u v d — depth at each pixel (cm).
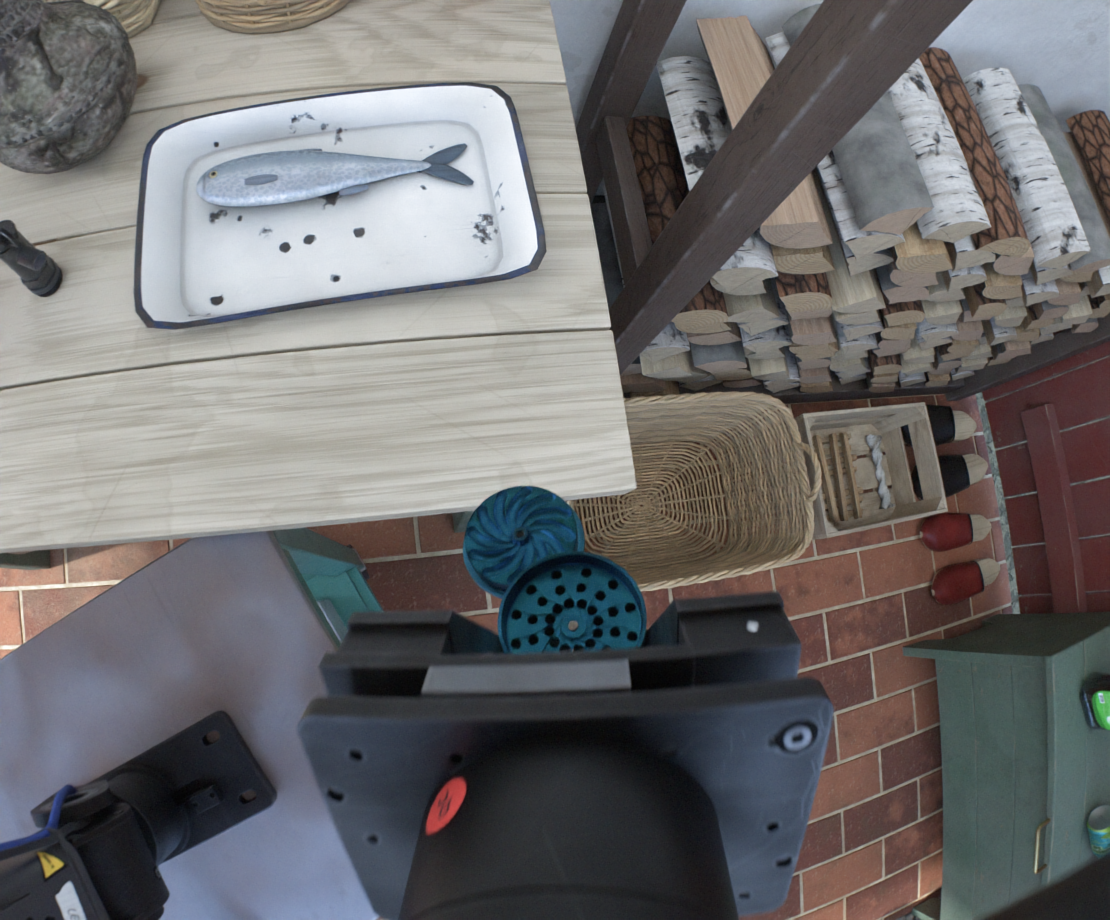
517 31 47.9
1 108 28.1
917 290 76.9
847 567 129.6
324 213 41.3
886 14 26.2
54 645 36.1
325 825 37.8
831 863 116.3
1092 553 111.2
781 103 37.1
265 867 36.3
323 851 37.4
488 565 25.8
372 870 12.4
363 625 14.2
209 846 35.7
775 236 60.3
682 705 10.6
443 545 114.4
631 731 10.6
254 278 39.4
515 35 47.8
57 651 36.0
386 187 42.5
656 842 8.8
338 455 38.6
